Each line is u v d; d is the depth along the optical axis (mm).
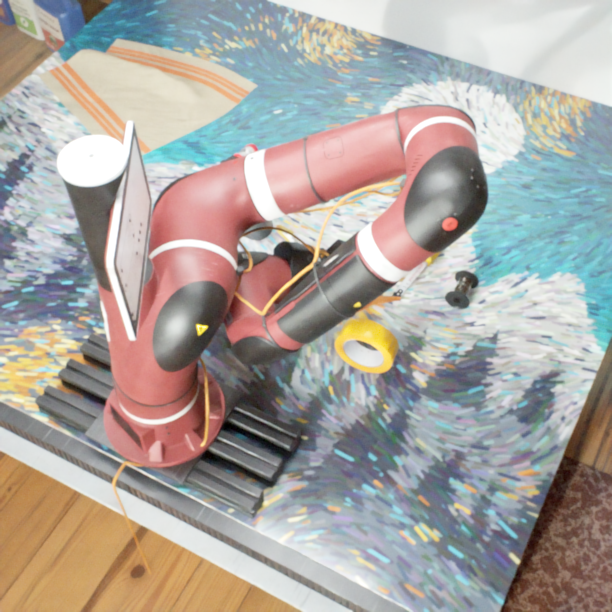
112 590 2120
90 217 1093
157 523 1972
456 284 1742
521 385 1628
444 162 1152
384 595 1397
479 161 1181
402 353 1675
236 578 2132
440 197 1136
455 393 1620
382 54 2221
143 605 2097
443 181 1136
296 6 2331
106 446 1516
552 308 1734
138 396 1369
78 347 1693
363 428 1578
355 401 1612
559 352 1672
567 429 1572
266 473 1483
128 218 1130
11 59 3345
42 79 2174
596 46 1998
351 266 1223
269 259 1460
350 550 1442
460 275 1746
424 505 1488
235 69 2193
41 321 1731
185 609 2090
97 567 2154
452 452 1547
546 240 1841
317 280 1260
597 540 2173
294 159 1311
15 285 1787
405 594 1398
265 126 2066
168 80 2125
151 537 2198
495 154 1999
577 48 2024
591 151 2000
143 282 1218
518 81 2150
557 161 1982
